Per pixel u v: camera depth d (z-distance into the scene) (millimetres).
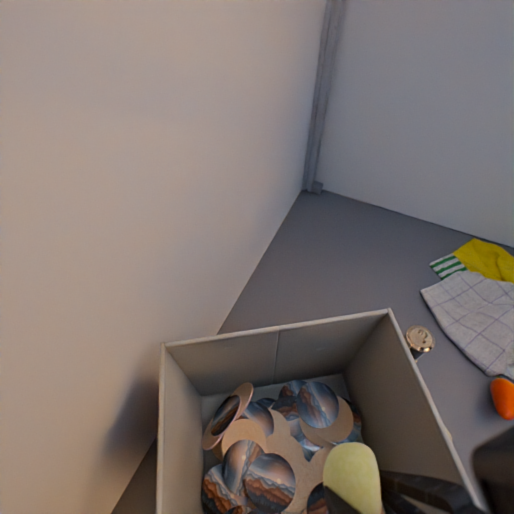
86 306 292
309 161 897
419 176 798
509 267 754
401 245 836
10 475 277
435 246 831
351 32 638
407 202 871
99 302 307
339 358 541
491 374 610
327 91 727
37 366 262
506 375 619
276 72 500
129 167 281
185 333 534
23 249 215
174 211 373
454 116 662
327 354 511
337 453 256
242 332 389
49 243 233
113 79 233
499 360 606
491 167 701
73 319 282
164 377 360
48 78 191
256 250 757
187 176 372
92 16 202
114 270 311
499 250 779
